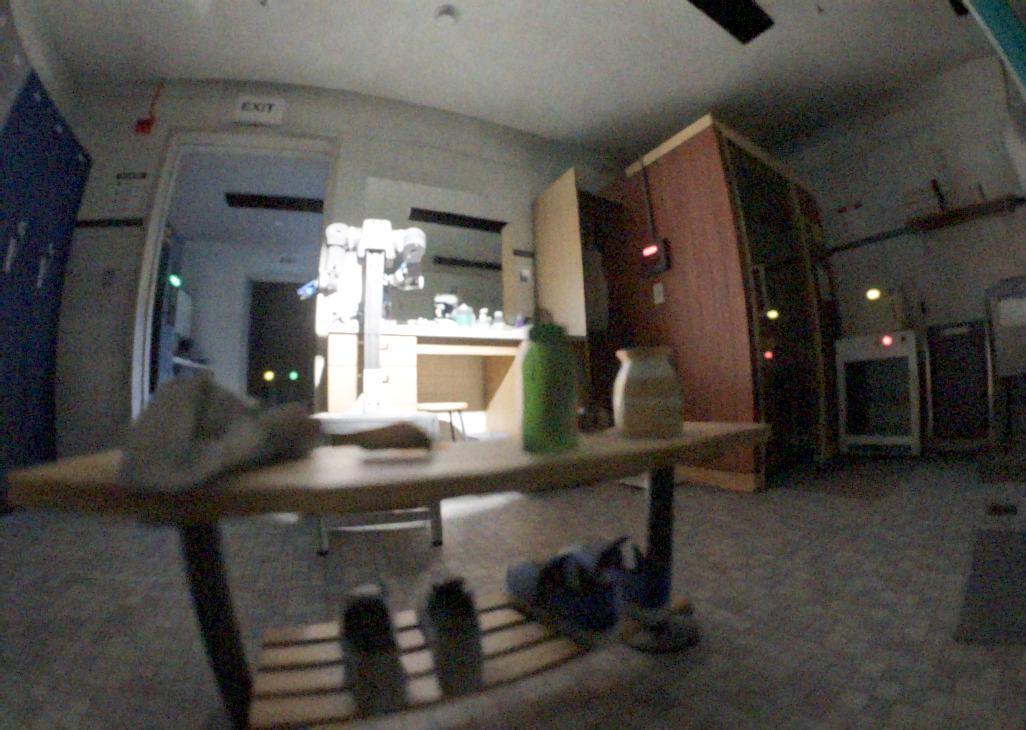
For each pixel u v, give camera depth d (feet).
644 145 9.783
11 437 2.885
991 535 1.924
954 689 0.778
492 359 7.819
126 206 5.104
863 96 6.225
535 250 8.942
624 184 8.297
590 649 1.663
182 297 12.152
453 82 7.391
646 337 7.811
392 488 1.267
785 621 2.123
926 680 0.991
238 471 1.276
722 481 6.032
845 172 7.399
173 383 1.252
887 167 6.375
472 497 1.393
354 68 6.615
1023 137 2.429
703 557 3.490
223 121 6.026
